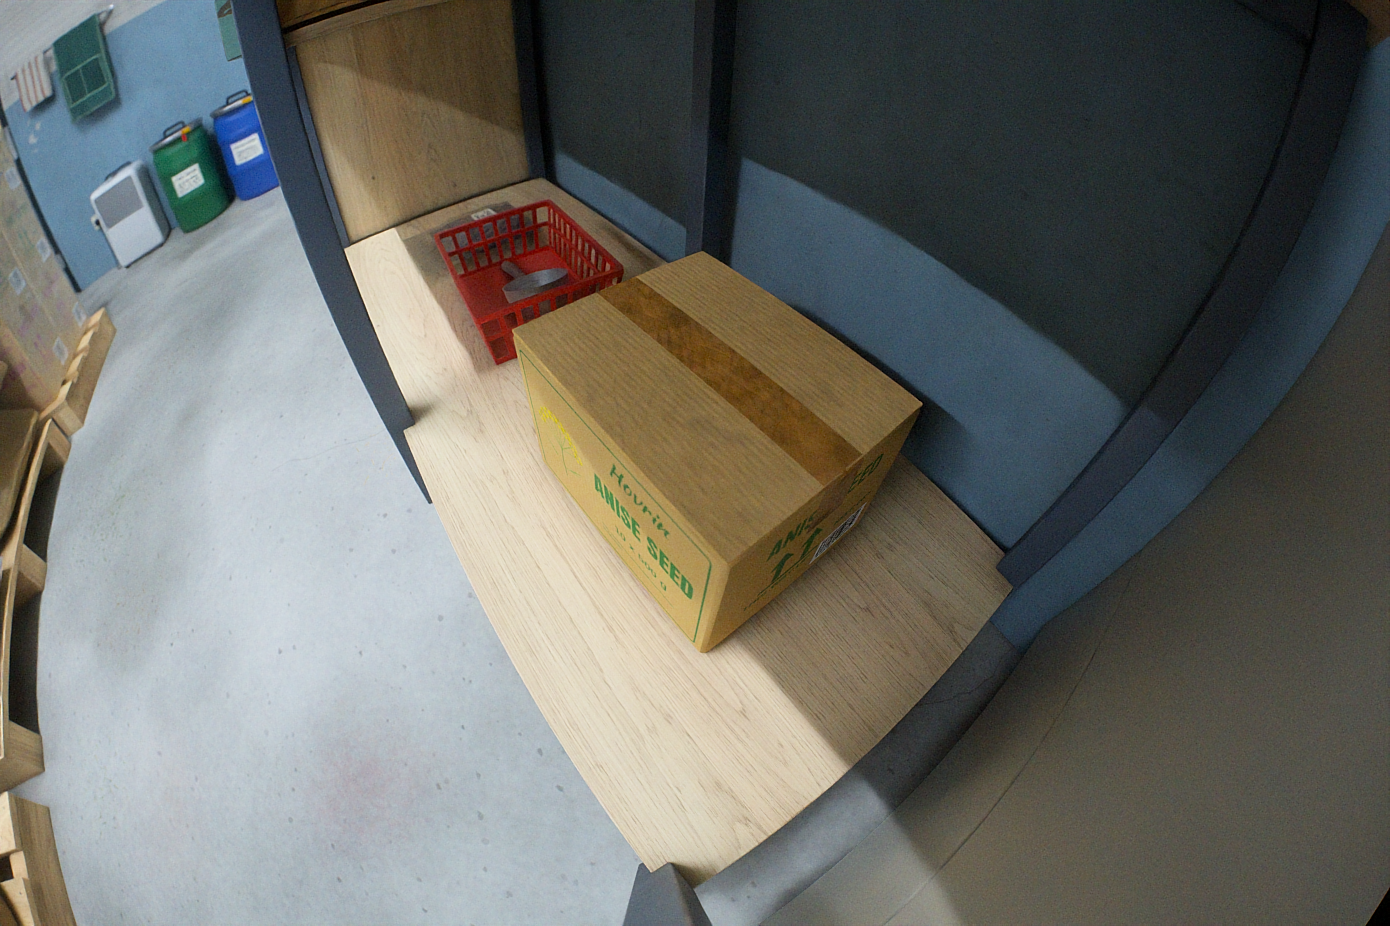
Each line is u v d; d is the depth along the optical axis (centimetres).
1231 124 16.6
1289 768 5.3
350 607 65.8
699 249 76.7
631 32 71.8
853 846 46.9
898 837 34.6
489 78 95.0
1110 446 34.8
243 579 66.6
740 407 40.8
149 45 107.3
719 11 48.9
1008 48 30.6
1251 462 22.7
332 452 84.2
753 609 47.9
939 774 41.7
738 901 43.4
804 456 37.8
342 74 74.9
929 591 51.4
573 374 43.1
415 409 68.0
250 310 116.7
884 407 41.2
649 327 47.1
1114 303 34.6
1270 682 9.3
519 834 48.3
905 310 58.2
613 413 40.4
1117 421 38.7
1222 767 9.1
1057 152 32.7
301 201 38.8
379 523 75.2
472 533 55.9
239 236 153.8
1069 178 33.0
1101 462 36.2
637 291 50.9
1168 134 22.3
